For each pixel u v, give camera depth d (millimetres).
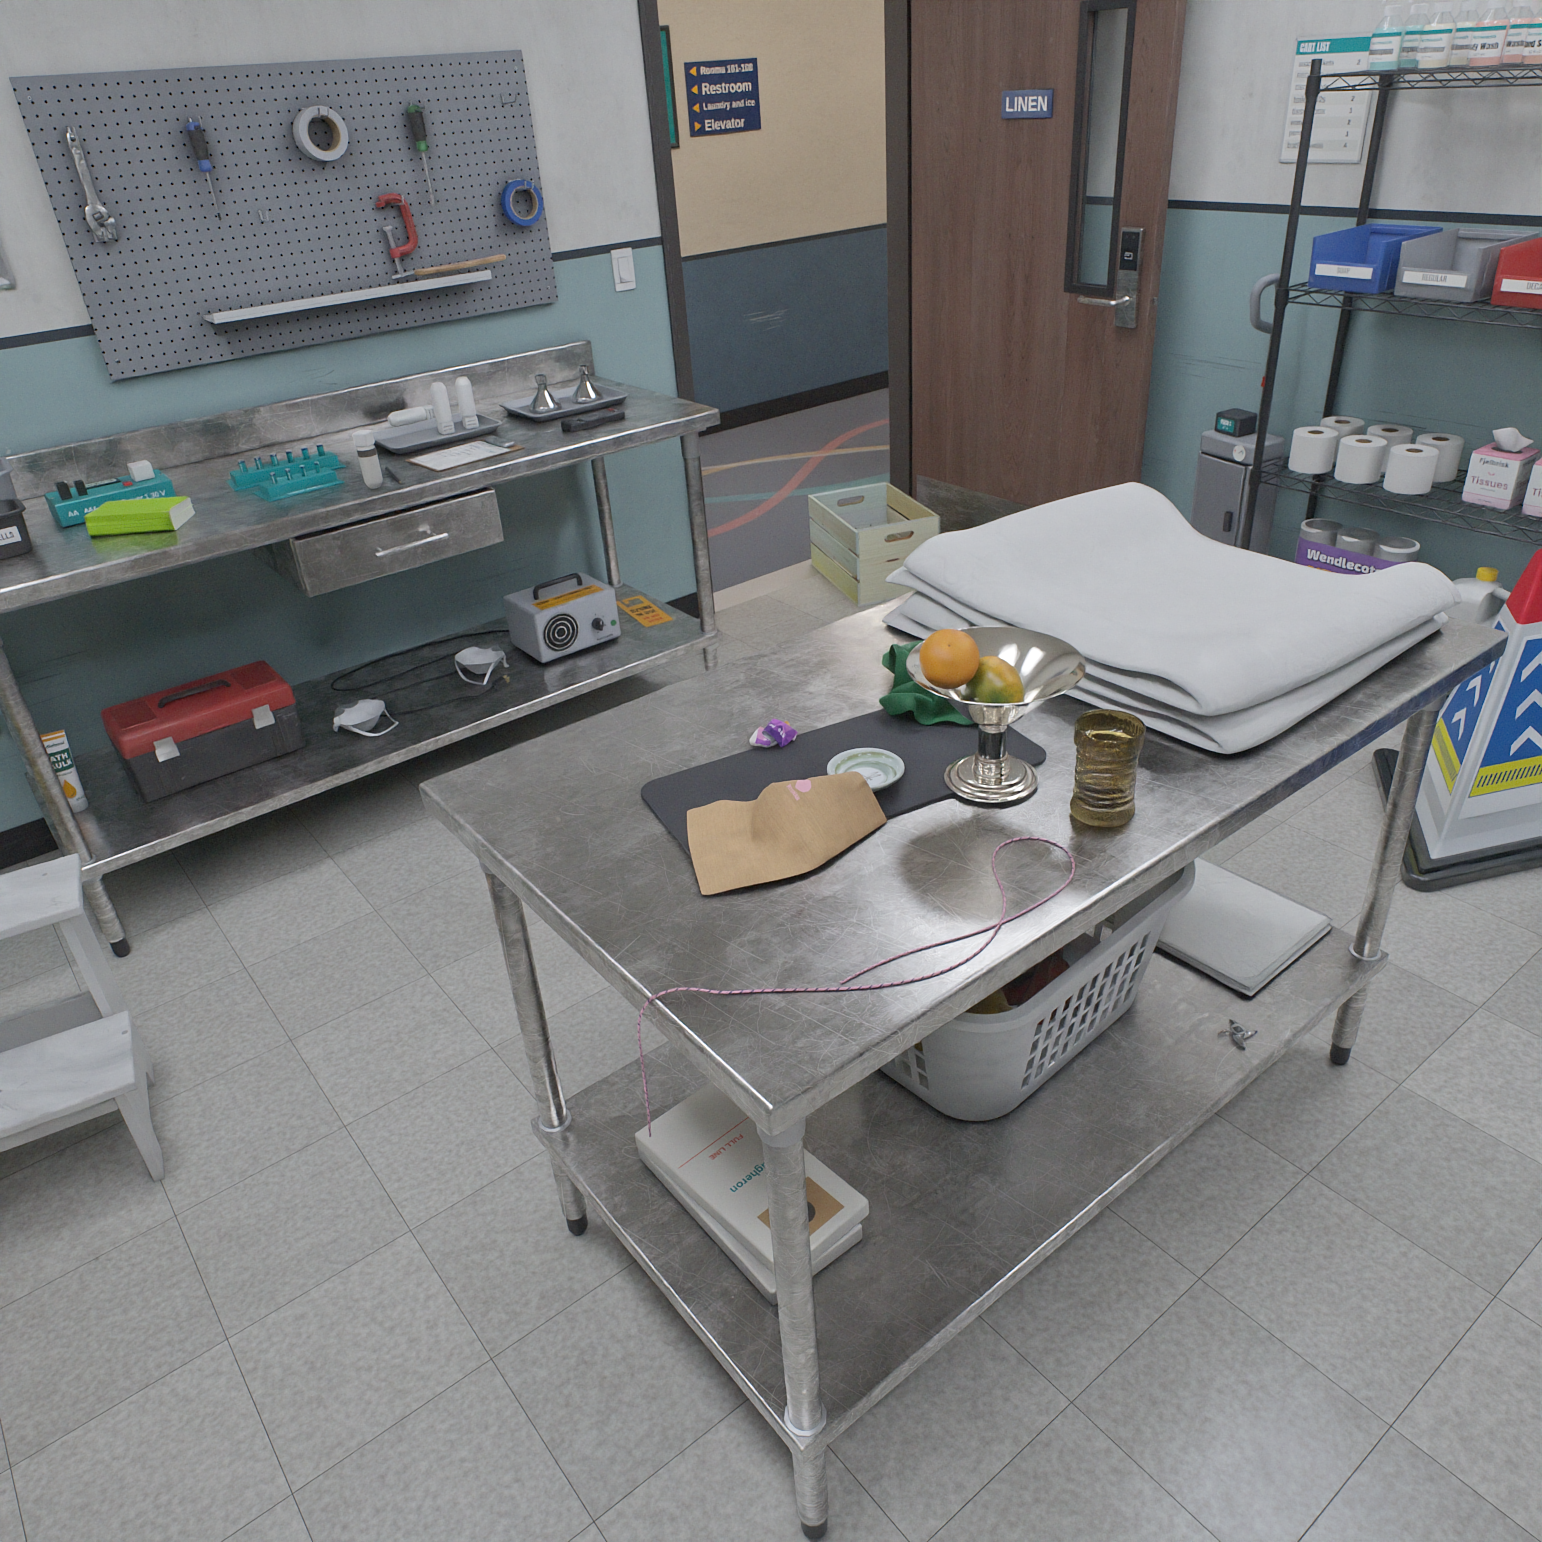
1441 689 1663
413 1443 1694
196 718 2778
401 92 2946
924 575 1822
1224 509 3494
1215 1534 1529
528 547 3659
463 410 3032
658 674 3810
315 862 2993
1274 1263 1860
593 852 1398
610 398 3257
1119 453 3761
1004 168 3719
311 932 2743
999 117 3666
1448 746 2747
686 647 3377
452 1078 2313
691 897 1311
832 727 1616
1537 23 2489
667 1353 1790
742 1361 1496
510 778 1558
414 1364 1799
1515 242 2763
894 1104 1848
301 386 3076
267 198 2849
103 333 2742
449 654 3396
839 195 6225
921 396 4362
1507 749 2617
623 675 3275
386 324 3128
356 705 3055
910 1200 1691
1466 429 3157
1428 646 1729
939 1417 1682
